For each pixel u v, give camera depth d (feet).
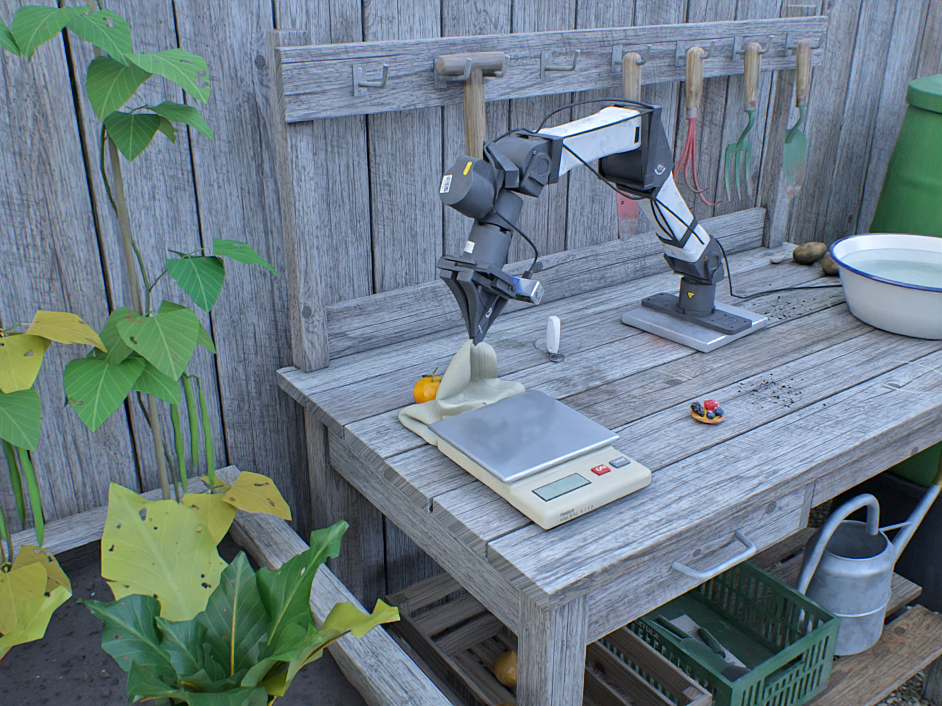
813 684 5.522
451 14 4.981
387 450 4.055
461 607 5.750
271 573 3.275
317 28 4.565
